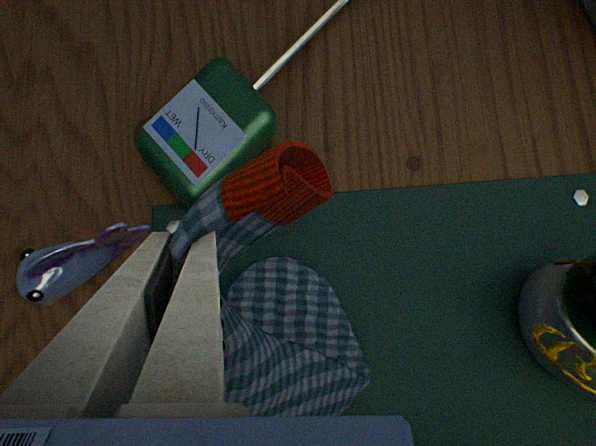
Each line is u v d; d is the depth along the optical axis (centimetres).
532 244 32.5
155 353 11.5
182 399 10.3
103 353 11.6
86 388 10.6
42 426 7.6
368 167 34.1
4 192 33.8
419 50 36.1
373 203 33.2
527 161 34.1
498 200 33.2
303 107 35.1
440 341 31.2
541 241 32.6
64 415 9.5
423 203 33.2
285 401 24.5
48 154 34.4
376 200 33.3
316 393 26.2
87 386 10.7
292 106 35.1
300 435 7.3
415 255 32.4
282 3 37.0
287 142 17.0
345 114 35.0
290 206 18.9
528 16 36.6
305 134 34.6
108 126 34.8
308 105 35.1
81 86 35.5
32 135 34.7
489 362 30.9
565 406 30.3
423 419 30.2
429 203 33.2
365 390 30.6
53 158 34.3
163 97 35.3
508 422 30.1
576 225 32.8
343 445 7.2
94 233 33.1
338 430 7.4
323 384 26.3
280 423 7.5
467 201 33.2
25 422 7.6
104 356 11.5
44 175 34.0
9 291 32.3
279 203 18.6
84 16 36.8
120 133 34.7
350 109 35.1
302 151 19.3
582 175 33.6
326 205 33.2
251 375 21.2
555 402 30.4
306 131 34.7
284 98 35.3
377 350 31.1
